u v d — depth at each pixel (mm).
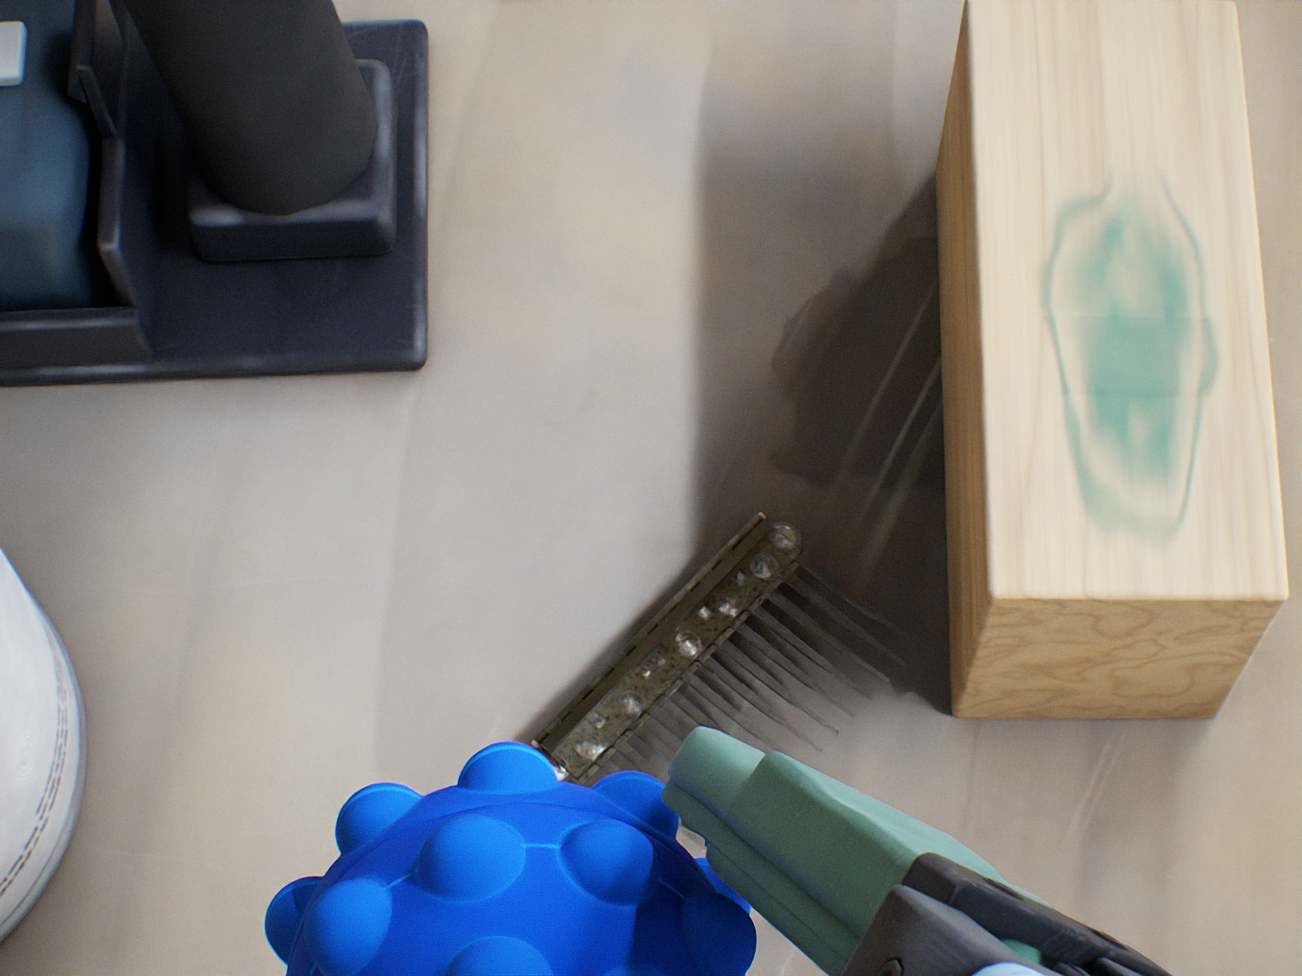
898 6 614
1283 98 605
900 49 610
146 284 561
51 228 529
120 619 554
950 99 560
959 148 540
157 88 580
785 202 593
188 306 574
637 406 573
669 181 595
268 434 571
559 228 591
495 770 345
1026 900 281
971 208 515
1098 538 484
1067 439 491
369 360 570
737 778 325
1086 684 524
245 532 561
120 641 552
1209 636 497
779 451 569
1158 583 480
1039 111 520
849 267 587
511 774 345
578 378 576
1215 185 513
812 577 558
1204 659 510
